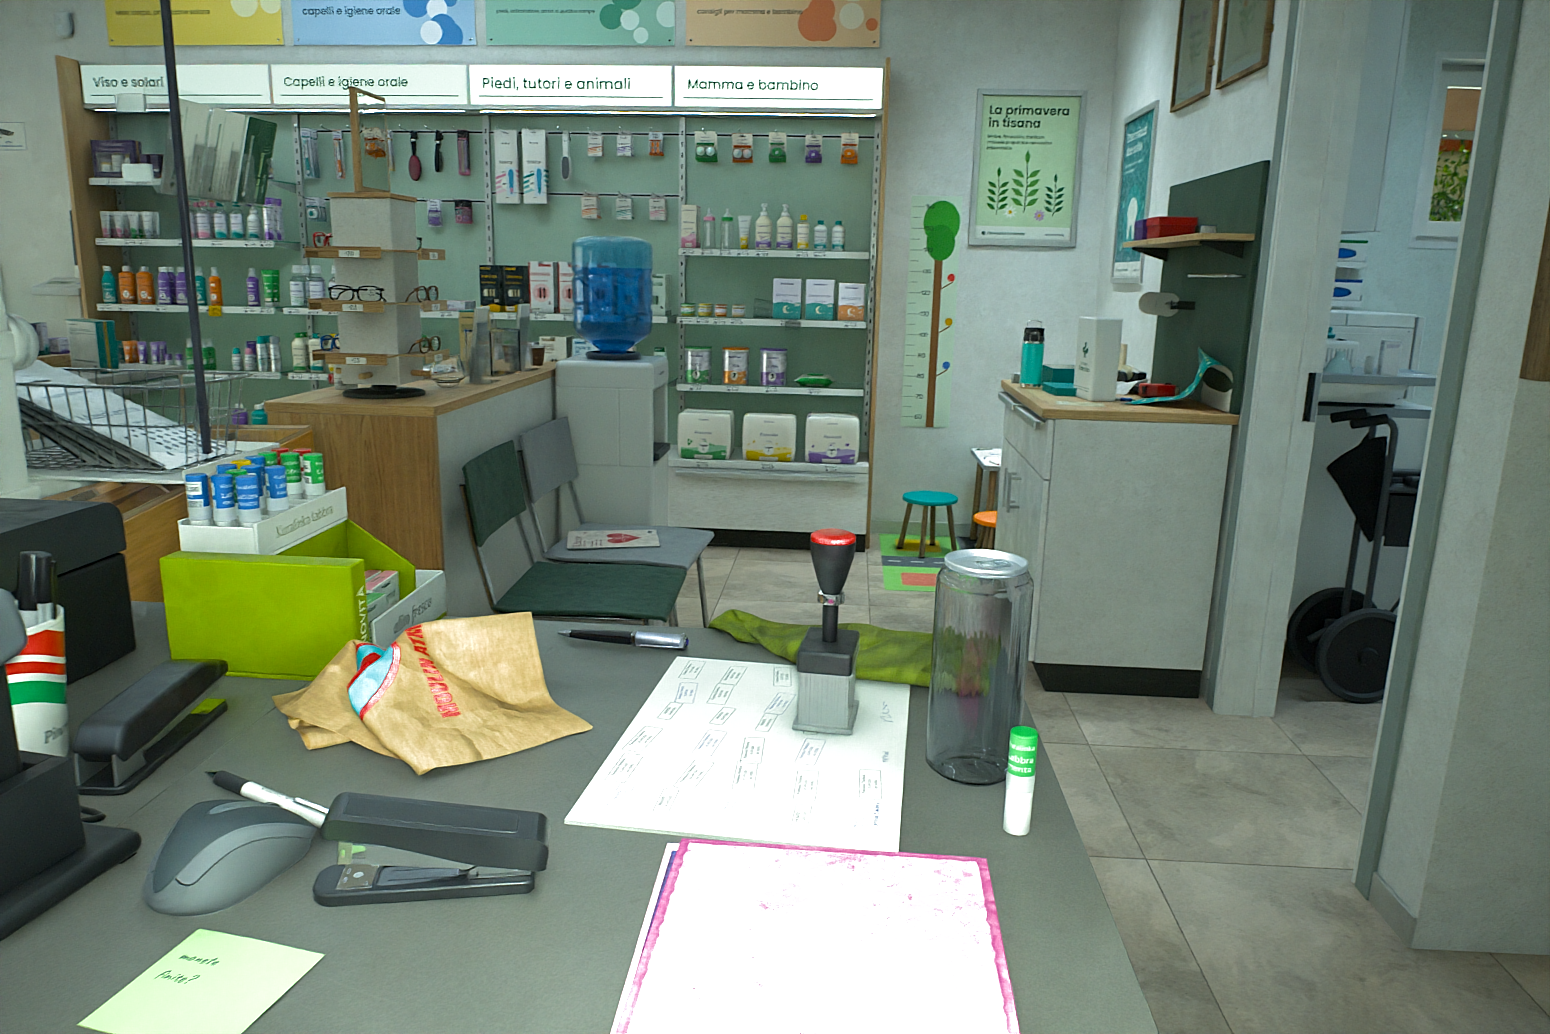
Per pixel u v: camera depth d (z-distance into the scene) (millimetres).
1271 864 2351
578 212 5054
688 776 722
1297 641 3482
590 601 2667
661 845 639
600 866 615
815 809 681
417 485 2509
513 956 532
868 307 5042
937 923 556
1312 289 2863
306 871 601
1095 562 3215
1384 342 3006
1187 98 3668
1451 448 1992
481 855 575
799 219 4987
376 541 1039
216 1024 474
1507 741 1945
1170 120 3884
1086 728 3054
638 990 499
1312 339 2904
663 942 535
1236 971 1979
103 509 878
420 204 5099
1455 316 1973
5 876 542
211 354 5136
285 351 5316
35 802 558
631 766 734
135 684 736
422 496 2515
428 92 4797
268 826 584
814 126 4887
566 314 4875
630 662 937
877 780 722
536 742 770
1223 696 3158
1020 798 653
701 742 775
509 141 4945
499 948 538
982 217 4936
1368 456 3204
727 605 4111
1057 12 4714
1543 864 1995
